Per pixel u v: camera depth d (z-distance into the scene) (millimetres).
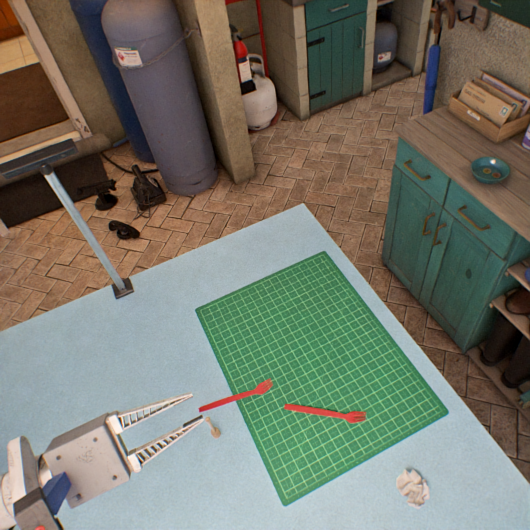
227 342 1254
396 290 2263
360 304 1283
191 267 1444
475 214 1503
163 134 2519
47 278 2578
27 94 3560
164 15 2107
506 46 1542
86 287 2510
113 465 630
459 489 968
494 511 936
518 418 1822
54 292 2507
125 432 1129
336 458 1033
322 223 2607
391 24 3249
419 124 1688
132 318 1345
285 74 3163
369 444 1044
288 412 1112
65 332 1340
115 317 1354
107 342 1302
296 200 2754
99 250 1258
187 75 2368
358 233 2529
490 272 1559
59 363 1276
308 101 3168
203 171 2791
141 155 3116
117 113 2914
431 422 1059
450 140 1611
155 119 2446
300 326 1260
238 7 3049
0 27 4131
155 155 2699
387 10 3245
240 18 3107
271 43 3152
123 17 2060
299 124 3239
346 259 1394
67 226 2840
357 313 1266
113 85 2694
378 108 3253
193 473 1050
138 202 2804
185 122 2500
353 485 996
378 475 1003
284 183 2861
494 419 1825
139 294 1399
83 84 2942
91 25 2415
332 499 984
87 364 1263
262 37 2992
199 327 1299
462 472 988
